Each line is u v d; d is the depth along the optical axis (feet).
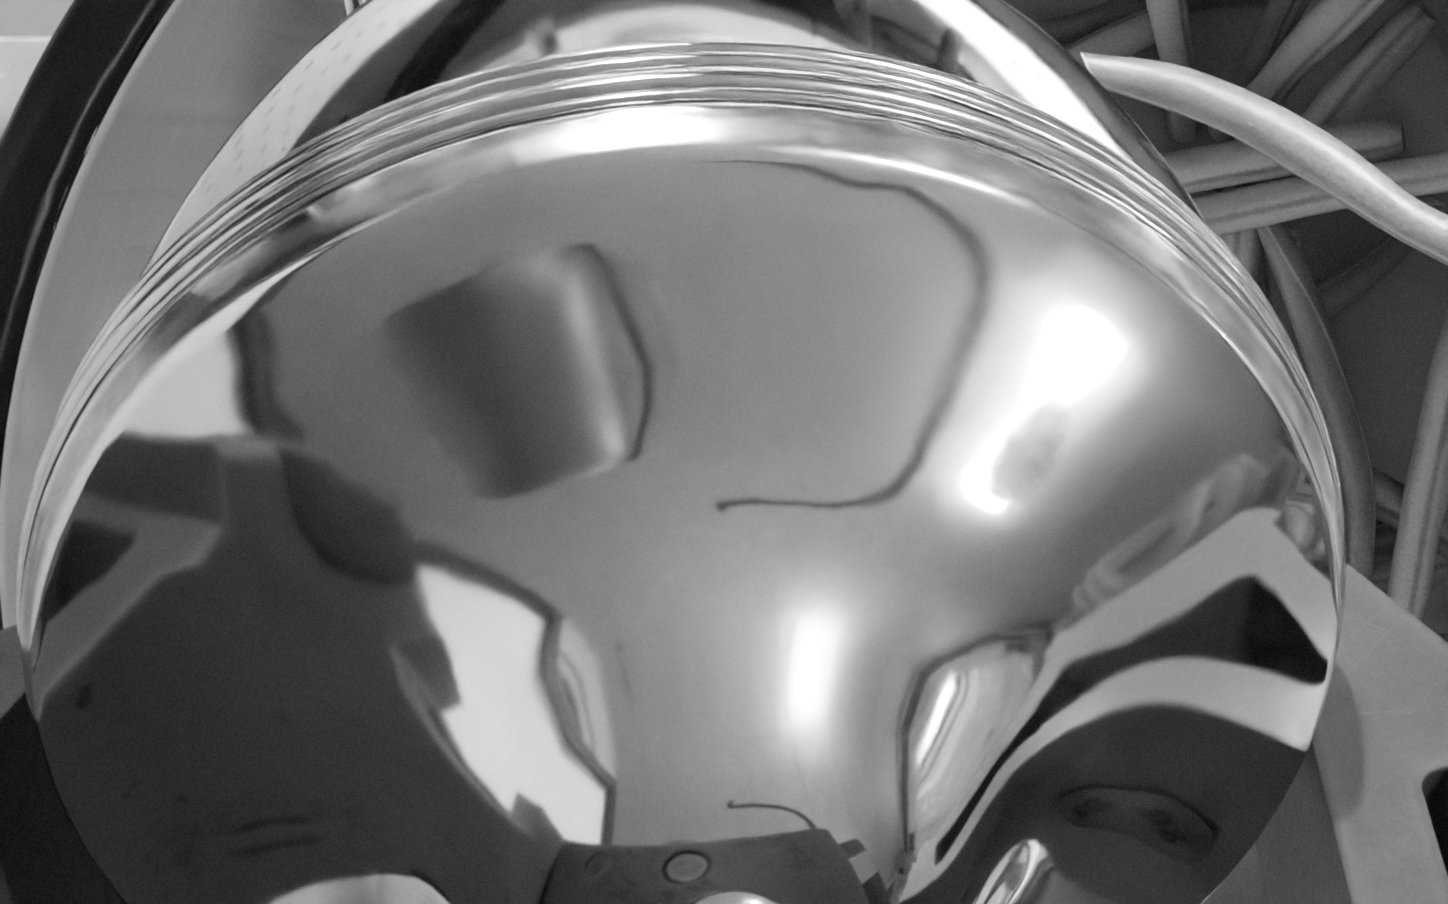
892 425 0.311
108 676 0.322
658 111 0.301
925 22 0.346
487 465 0.304
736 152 0.299
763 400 0.306
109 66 0.866
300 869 0.337
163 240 0.344
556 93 0.303
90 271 0.931
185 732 0.325
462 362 0.300
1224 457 0.334
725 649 0.301
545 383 0.301
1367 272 1.530
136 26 0.867
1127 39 1.484
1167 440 0.329
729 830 0.293
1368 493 1.459
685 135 0.299
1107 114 0.363
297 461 0.304
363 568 0.308
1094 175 0.324
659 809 0.293
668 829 0.293
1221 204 1.403
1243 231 1.430
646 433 0.304
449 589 0.307
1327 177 0.993
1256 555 0.345
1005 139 0.316
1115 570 0.332
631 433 0.304
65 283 0.901
